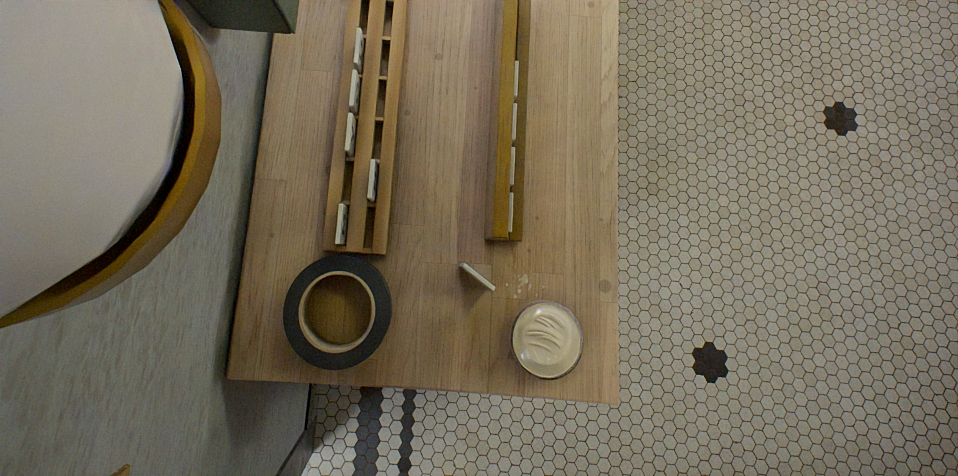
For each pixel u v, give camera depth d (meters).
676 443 1.583
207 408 0.717
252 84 0.786
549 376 0.724
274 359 0.749
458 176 0.802
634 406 1.597
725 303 1.658
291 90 0.819
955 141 1.772
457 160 0.806
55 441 0.417
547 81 0.833
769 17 1.833
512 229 0.761
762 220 1.707
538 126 0.820
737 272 1.676
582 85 0.834
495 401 1.587
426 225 0.788
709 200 1.714
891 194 1.735
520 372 0.755
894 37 1.832
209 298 0.688
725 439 1.589
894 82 1.803
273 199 0.788
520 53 0.809
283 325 0.757
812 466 1.585
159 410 0.579
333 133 0.808
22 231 0.114
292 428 1.272
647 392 1.605
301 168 0.797
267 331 0.755
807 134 1.763
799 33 1.826
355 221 0.756
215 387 0.739
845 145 1.760
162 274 0.556
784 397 1.615
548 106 0.826
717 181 1.726
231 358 0.747
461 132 0.814
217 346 0.731
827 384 1.626
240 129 0.750
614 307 0.775
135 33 0.132
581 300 0.775
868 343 1.651
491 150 0.767
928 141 1.770
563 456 1.567
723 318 1.650
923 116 1.785
